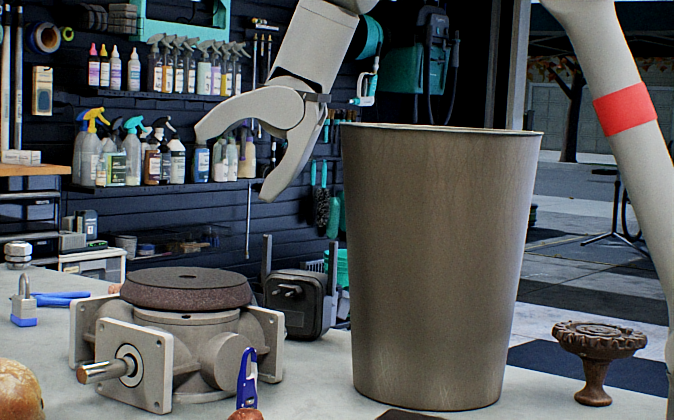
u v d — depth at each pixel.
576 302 6.475
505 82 6.151
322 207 5.353
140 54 4.284
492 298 1.040
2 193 3.204
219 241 4.801
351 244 1.057
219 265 4.818
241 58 4.801
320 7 0.988
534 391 1.139
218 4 4.499
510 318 1.083
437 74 5.760
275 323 1.107
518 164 1.034
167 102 4.425
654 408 1.095
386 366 1.046
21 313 1.322
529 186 1.070
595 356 1.066
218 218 4.779
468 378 1.042
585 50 0.883
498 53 6.169
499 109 6.184
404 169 0.985
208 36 4.492
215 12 4.497
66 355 1.193
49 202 3.388
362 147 1.005
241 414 0.909
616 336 1.082
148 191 4.012
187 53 4.282
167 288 1.056
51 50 3.734
